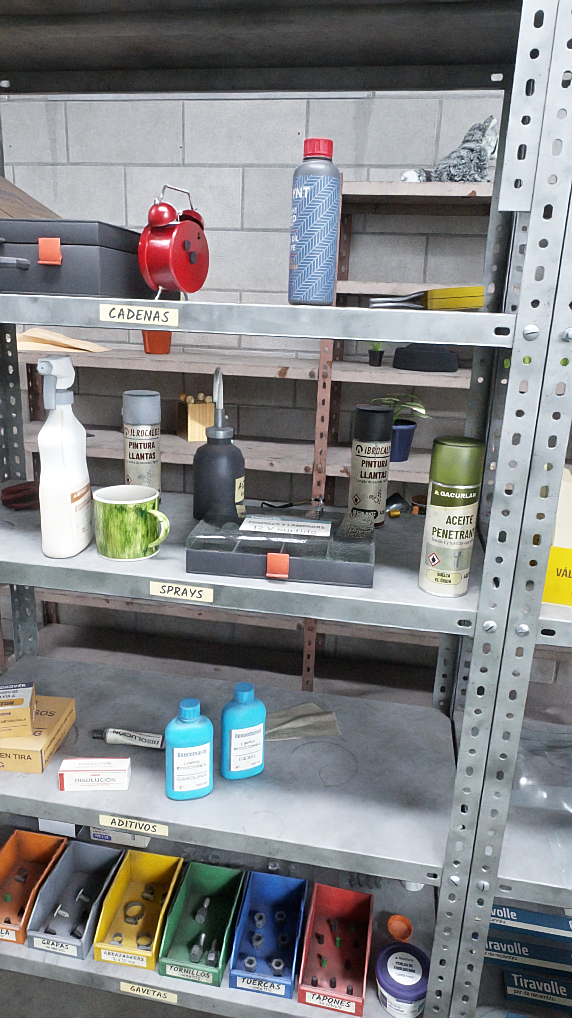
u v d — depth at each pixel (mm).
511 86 995
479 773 872
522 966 1132
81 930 1166
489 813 886
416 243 2202
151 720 1223
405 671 2567
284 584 870
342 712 1271
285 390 2409
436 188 1790
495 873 910
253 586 859
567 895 902
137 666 2525
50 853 1290
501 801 878
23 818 1419
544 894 908
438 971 972
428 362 2005
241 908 1141
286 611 859
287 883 1211
